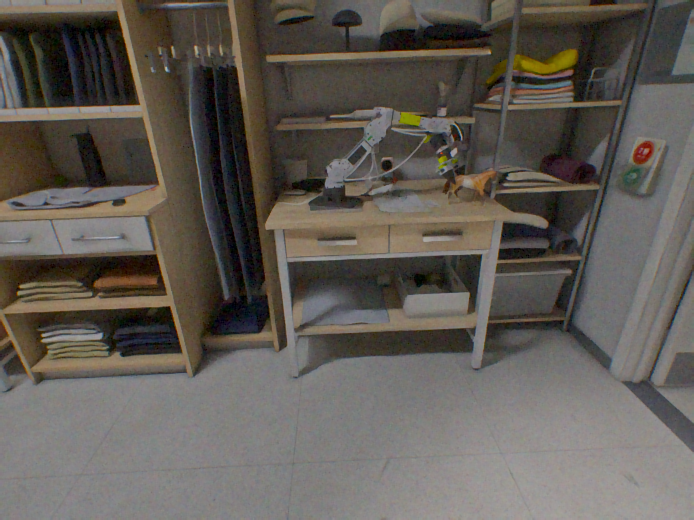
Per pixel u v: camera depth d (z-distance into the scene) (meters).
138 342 1.816
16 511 1.274
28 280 1.807
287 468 1.381
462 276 2.362
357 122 1.801
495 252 1.566
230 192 1.552
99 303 1.680
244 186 1.593
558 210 2.155
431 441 1.467
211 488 1.321
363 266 2.311
